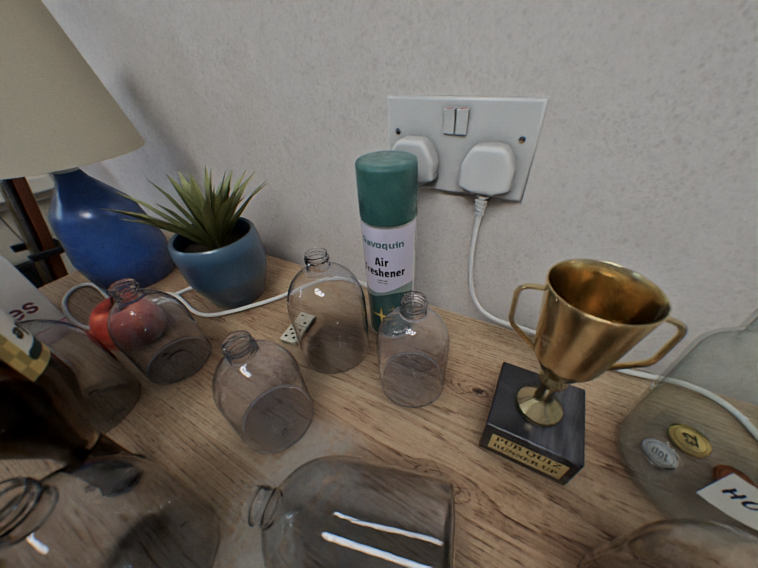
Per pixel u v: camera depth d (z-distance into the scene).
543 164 0.267
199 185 0.540
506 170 0.254
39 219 0.591
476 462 0.253
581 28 0.208
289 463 0.258
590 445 0.260
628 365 0.184
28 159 0.305
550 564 0.202
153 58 0.413
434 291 0.420
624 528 0.215
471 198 0.316
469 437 0.269
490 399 0.297
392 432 0.275
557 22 0.212
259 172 0.446
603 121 0.231
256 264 0.396
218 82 0.385
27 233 0.597
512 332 0.365
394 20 0.257
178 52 0.387
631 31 0.198
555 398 0.241
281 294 0.433
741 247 0.236
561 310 0.161
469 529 0.218
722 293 0.260
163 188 0.607
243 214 0.528
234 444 0.273
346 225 0.425
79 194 0.388
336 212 0.420
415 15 0.248
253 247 0.384
